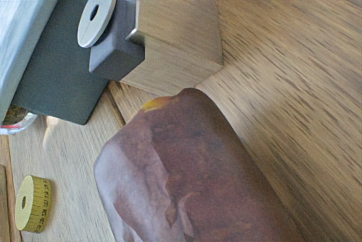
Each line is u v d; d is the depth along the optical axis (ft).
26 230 1.148
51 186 1.179
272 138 0.582
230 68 0.694
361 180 0.451
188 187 0.449
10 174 1.572
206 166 0.472
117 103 0.985
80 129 1.113
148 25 0.637
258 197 0.433
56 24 0.918
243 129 0.633
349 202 0.456
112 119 0.979
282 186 0.544
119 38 0.632
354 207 0.449
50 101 1.015
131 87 0.949
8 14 1.105
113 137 0.538
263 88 0.622
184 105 0.540
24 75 0.956
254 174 0.471
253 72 0.648
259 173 0.484
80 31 0.701
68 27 0.931
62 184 1.117
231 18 0.727
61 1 0.893
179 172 0.462
